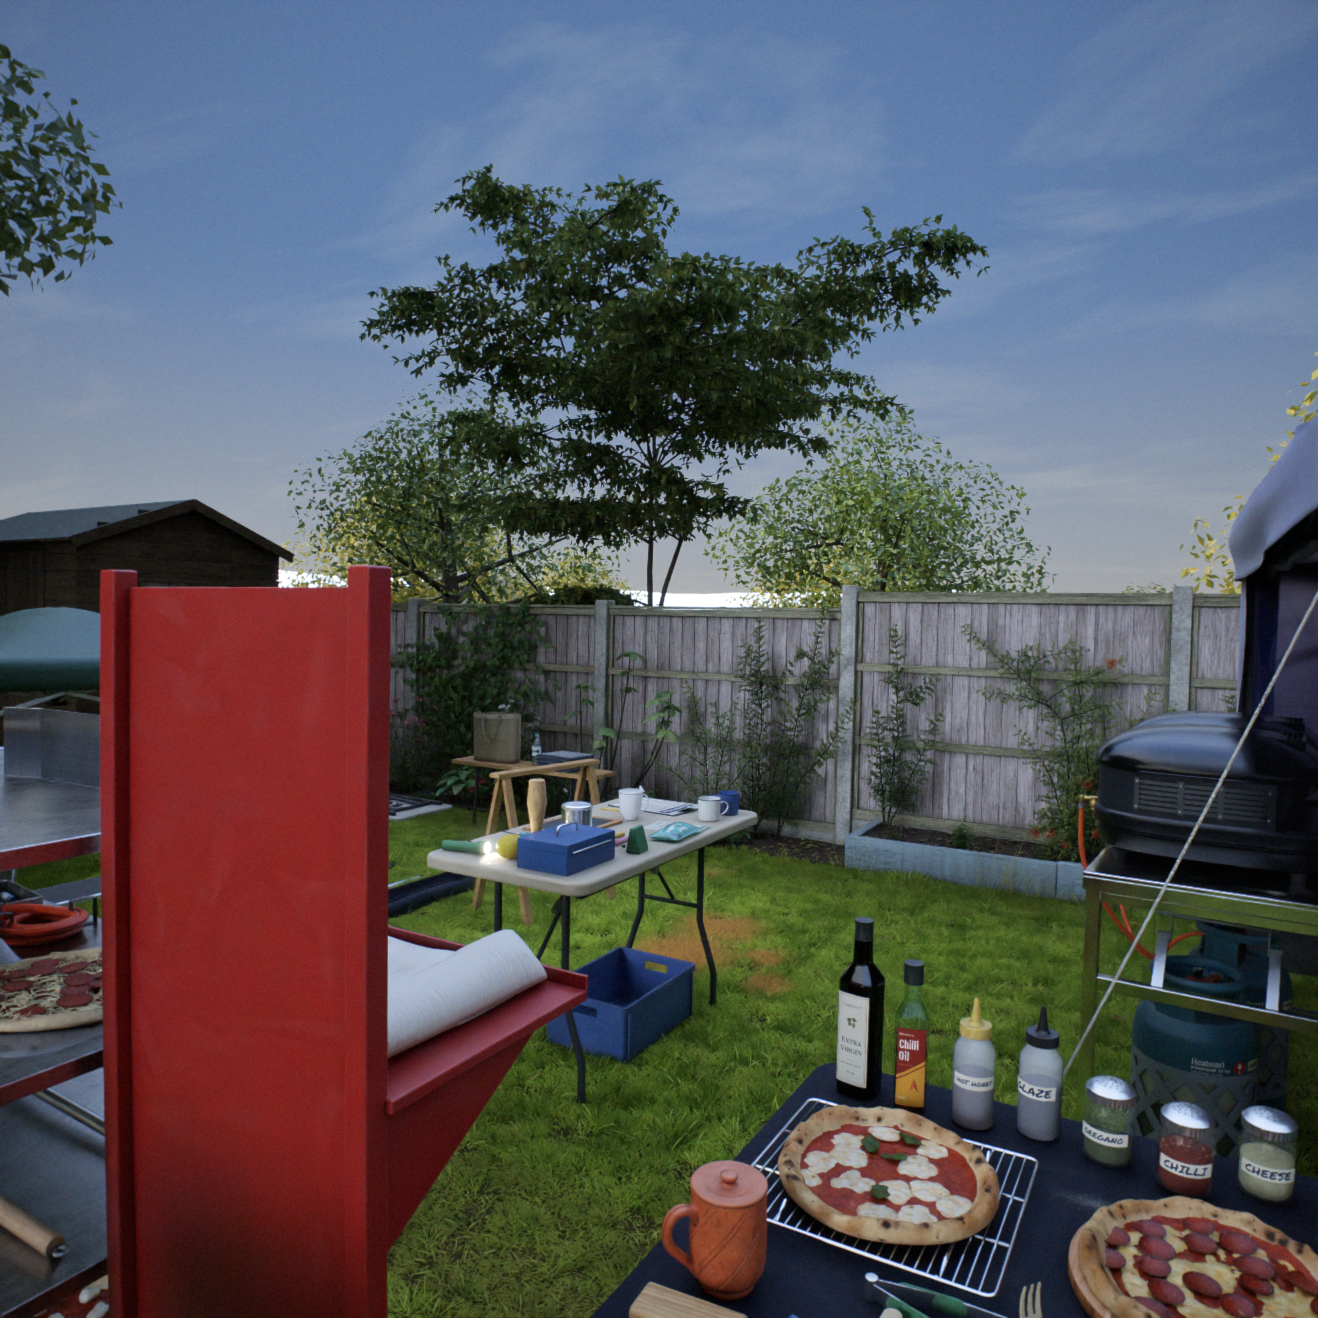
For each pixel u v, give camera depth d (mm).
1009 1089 2977
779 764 6285
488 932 4409
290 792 972
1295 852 2304
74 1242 1188
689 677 6821
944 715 5954
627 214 7082
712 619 6757
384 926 916
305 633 956
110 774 1104
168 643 1072
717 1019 3463
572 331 6822
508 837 2859
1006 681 5767
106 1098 1125
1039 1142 1334
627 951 3659
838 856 5922
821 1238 1082
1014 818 5751
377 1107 914
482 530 9282
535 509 8292
